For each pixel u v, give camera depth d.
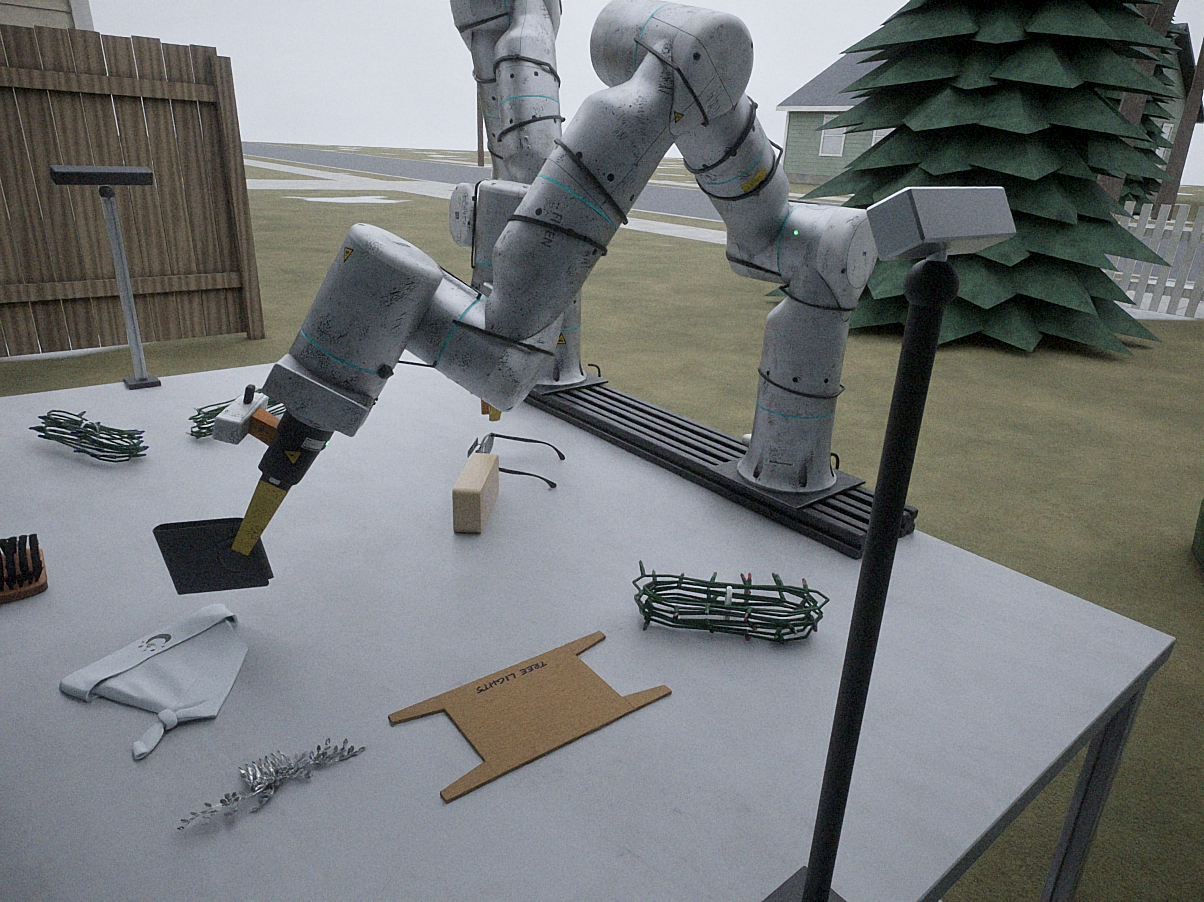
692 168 1.025
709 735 0.776
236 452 1.390
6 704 0.778
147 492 1.226
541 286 0.825
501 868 0.626
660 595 0.966
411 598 0.979
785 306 1.156
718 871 0.633
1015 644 0.948
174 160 4.727
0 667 0.829
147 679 0.808
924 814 0.698
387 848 0.639
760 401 1.227
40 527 1.109
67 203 4.459
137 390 1.680
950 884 0.661
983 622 0.989
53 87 4.244
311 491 1.254
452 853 0.637
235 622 0.912
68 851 0.627
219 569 0.884
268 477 0.814
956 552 1.160
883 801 0.709
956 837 0.676
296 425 0.805
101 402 1.600
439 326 0.831
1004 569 1.119
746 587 0.945
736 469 1.299
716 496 1.306
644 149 0.817
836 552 1.142
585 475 1.363
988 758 0.766
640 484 1.338
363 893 0.602
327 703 0.795
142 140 4.596
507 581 1.027
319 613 0.941
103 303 4.711
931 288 0.409
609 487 1.320
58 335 4.616
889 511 0.460
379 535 1.128
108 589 0.971
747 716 0.804
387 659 0.865
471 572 1.044
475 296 0.853
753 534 1.183
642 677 0.855
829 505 1.210
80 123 4.392
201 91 4.679
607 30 0.875
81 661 0.842
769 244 1.143
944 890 0.654
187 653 0.847
